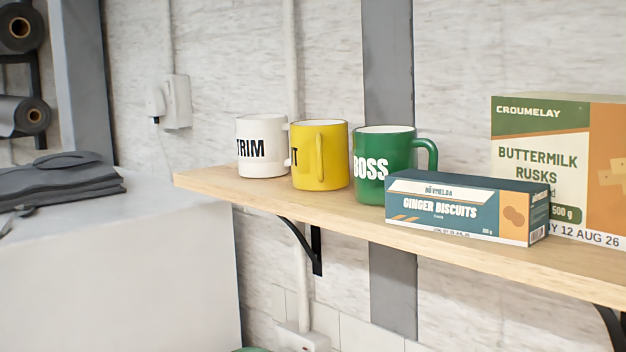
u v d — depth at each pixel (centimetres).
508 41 82.8
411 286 101.9
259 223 132.0
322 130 91.9
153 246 118.8
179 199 128.7
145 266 118.3
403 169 83.2
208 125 140.7
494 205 67.1
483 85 86.7
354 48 103.9
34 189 126.3
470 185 68.7
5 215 121.5
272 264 130.8
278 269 129.5
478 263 65.8
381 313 108.1
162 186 141.3
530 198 64.7
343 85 107.1
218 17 131.6
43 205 127.8
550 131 67.8
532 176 70.4
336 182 93.9
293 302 125.6
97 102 171.7
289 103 113.1
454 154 92.2
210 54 136.0
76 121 168.8
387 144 82.2
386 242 75.3
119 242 114.6
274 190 95.8
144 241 117.6
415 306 102.0
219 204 126.5
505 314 89.6
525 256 63.1
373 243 106.9
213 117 138.7
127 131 172.5
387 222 76.2
